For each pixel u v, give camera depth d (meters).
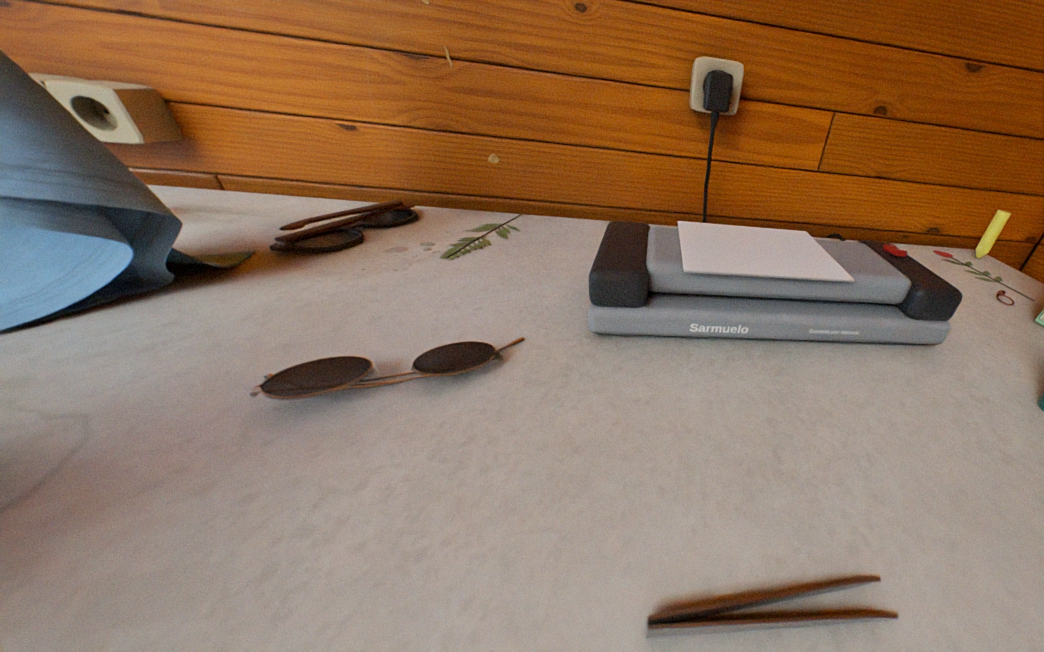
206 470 0.169
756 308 0.300
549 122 0.476
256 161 0.463
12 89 0.200
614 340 0.289
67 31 0.384
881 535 0.180
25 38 0.383
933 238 0.632
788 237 0.365
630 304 0.275
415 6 0.403
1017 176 0.588
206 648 0.121
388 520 0.160
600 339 0.288
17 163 0.201
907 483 0.207
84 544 0.140
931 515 0.192
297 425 0.193
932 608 0.155
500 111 0.464
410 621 0.132
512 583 0.146
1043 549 0.184
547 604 0.141
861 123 0.519
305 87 0.430
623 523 0.170
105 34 0.388
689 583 0.153
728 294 0.298
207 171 0.463
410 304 0.298
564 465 0.192
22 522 0.144
